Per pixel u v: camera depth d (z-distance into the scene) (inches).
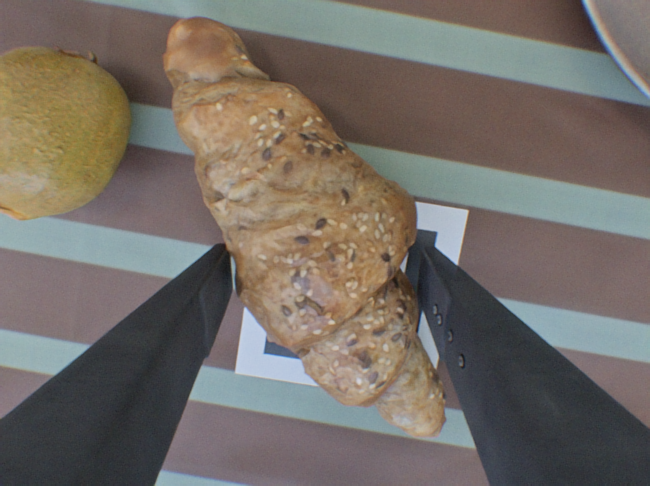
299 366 6.90
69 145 5.02
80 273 6.74
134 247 6.69
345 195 4.86
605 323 6.80
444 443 7.05
